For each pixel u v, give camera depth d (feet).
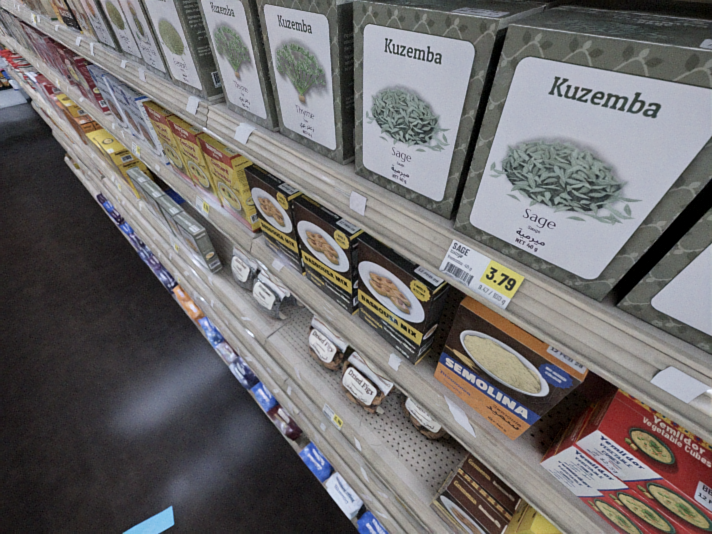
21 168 11.729
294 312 3.040
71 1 2.341
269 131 1.332
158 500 4.847
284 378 3.534
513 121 0.633
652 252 0.704
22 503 4.851
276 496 4.858
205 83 1.521
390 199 0.989
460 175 0.812
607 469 0.988
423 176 0.894
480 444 1.341
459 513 1.661
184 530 4.601
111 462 5.203
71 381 6.150
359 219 1.070
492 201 0.757
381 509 3.546
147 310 7.271
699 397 0.618
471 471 1.660
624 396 1.004
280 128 1.295
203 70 1.488
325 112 1.050
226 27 1.172
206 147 1.976
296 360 2.702
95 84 3.291
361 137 0.982
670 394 0.644
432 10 0.652
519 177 0.682
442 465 2.163
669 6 0.632
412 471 2.142
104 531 4.609
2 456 5.289
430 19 0.664
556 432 1.314
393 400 2.463
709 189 0.589
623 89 0.499
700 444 0.910
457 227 0.874
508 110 0.628
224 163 1.901
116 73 2.194
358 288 1.548
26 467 5.175
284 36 1.001
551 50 0.534
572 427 1.146
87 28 2.412
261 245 2.114
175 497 4.869
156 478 5.042
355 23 0.790
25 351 6.605
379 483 2.857
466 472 1.667
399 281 1.248
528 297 0.780
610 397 1.034
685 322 0.622
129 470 5.122
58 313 7.250
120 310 7.282
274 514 4.710
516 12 0.617
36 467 5.172
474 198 0.788
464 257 0.857
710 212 0.514
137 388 6.036
